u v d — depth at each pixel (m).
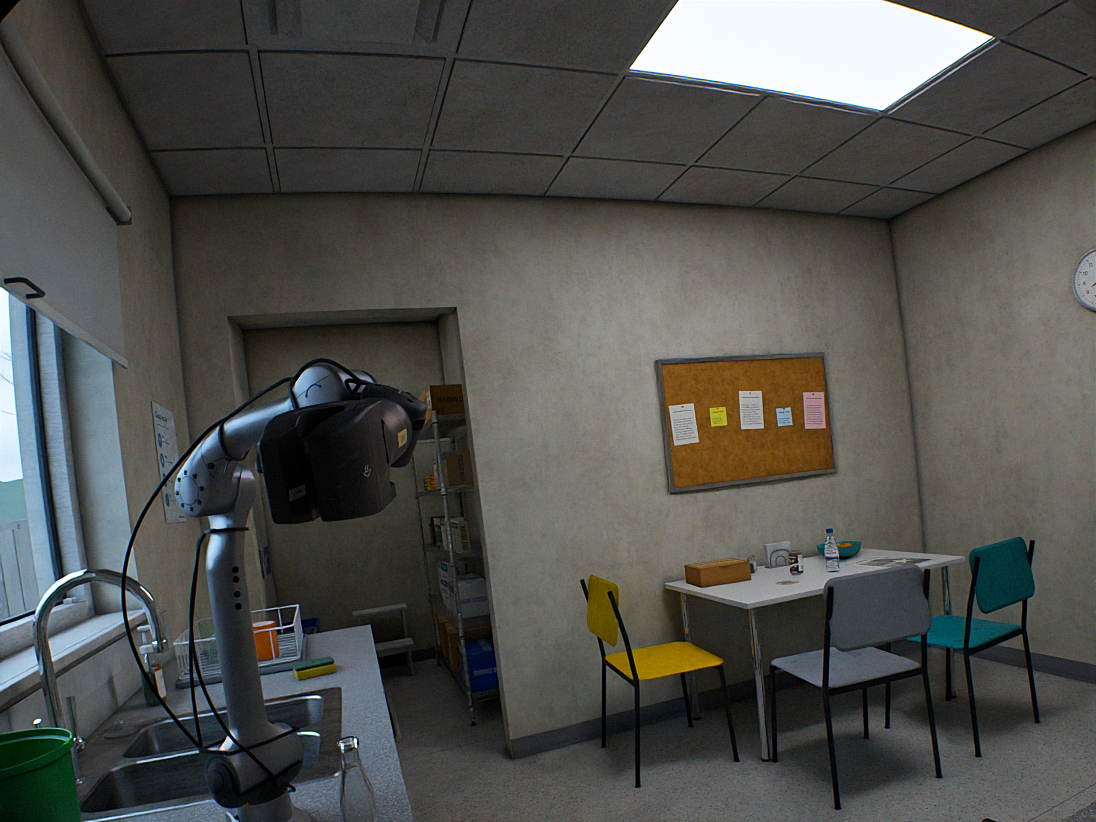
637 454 3.365
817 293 3.752
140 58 1.702
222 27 1.661
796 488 3.712
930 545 4.012
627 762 2.974
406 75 2.055
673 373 3.416
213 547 0.771
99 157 1.685
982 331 3.465
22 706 1.002
